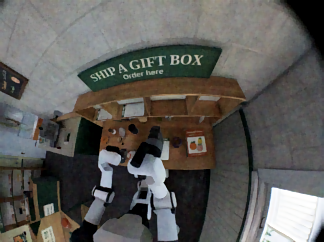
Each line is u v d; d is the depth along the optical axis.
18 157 1.459
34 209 0.956
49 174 2.260
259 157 0.353
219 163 0.915
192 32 0.179
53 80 0.391
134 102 0.741
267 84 0.215
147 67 0.370
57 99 0.615
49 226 0.593
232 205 0.516
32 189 1.096
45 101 0.603
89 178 1.746
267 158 0.281
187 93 0.374
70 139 0.926
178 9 0.109
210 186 1.043
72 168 1.957
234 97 0.303
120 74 0.418
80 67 0.355
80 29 0.162
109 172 0.438
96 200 0.390
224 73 0.313
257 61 0.151
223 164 0.826
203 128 0.713
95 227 0.288
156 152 0.304
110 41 0.244
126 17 0.151
